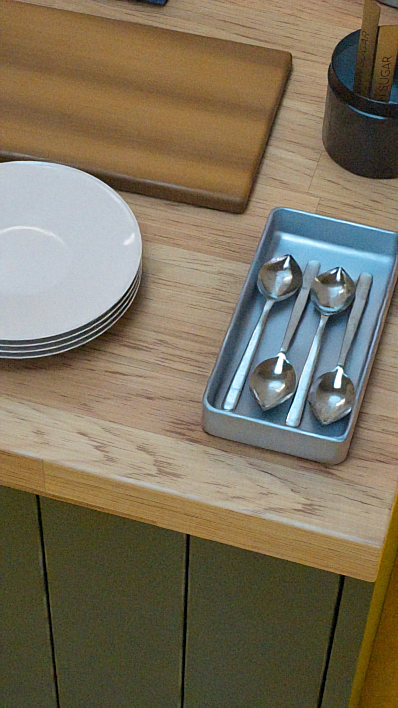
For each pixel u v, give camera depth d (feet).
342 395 3.027
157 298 3.195
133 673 3.771
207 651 3.581
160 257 3.264
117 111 3.465
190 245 3.286
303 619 3.352
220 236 3.304
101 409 3.019
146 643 3.636
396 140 3.327
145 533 3.271
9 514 3.371
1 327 3.005
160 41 3.612
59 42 3.602
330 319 3.158
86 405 3.024
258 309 3.170
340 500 2.903
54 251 3.170
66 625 3.682
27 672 3.933
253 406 3.020
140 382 3.062
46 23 3.641
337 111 3.343
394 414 3.028
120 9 3.749
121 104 3.479
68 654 3.793
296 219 3.252
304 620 3.354
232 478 2.928
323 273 3.203
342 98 3.307
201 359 3.100
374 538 2.854
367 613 3.248
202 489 2.911
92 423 2.998
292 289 3.183
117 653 3.716
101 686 3.873
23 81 3.518
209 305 3.186
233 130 3.436
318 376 3.068
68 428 2.990
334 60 3.379
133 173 3.348
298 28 3.721
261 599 3.339
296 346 3.113
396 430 3.004
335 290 3.195
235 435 2.956
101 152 3.385
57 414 3.010
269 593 3.311
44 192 3.241
